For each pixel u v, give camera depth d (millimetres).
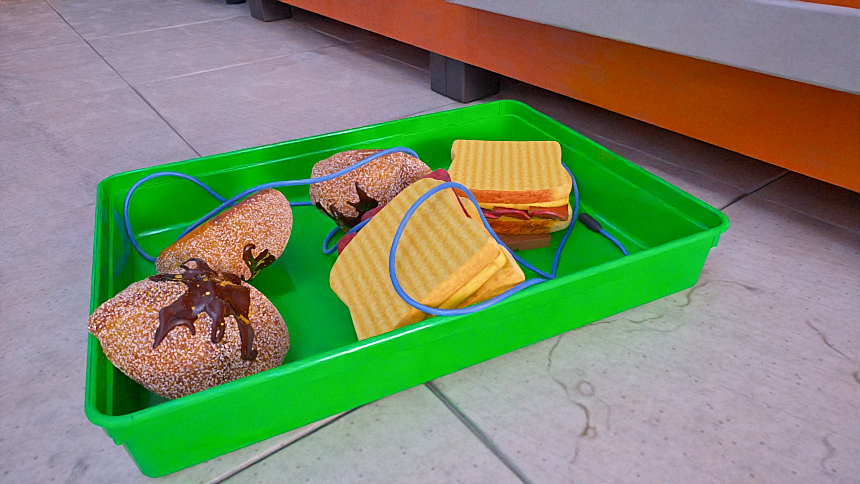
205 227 409
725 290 455
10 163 702
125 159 701
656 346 405
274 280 479
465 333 365
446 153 646
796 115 455
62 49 1169
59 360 411
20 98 911
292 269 492
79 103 883
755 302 442
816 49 388
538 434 345
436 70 850
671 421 351
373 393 360
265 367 357
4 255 529
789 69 405
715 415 353
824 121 440
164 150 721
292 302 454
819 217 543
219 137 751
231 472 332
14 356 416
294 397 332
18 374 401
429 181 414
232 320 348
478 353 383
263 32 1240
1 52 1161
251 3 1341
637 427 348
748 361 390
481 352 384
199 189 552
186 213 556
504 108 655
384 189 453
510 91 868
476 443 342
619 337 414
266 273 488
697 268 440
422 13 798
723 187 596
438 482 321
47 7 1560
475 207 422
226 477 331
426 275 359
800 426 345
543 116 609
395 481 322
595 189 549
